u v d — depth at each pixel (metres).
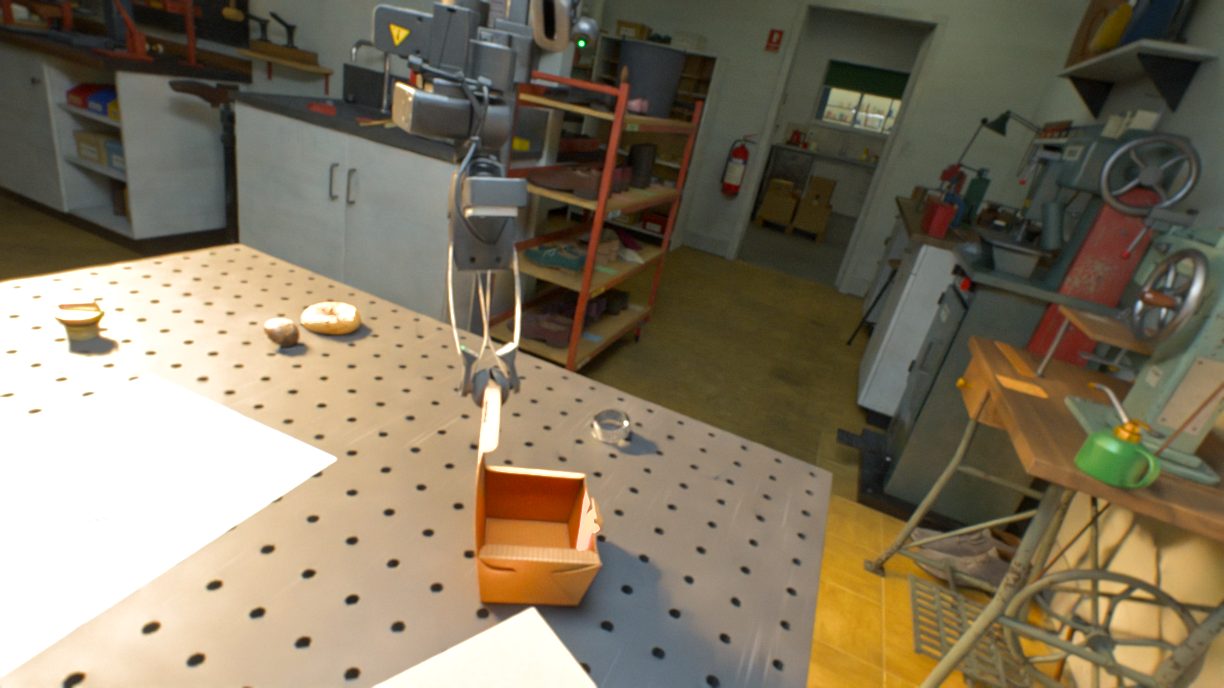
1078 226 1.807
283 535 0.571
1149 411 1.038
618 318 2.825
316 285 1.131
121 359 0.785
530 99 2.054
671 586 0.609
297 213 2.402
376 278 2.329
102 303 0.910
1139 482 0.968
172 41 3.188
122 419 0.677
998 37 4.130
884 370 2.666
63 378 0.729
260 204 2.472
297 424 0.732
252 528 0.572
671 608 0.583
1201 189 1.815
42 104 2.779
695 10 4.851
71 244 2.867
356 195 2.254
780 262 5.593
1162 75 2.143
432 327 1.061
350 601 0.530
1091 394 1.333
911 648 1.575
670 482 0.773
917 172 4.545
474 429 0.797
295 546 0.562
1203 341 0.978
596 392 0.959
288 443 0.696
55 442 0.624
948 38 4.242
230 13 2.910
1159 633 1.356
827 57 8.687
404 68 2.686
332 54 2.822
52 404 0.678
